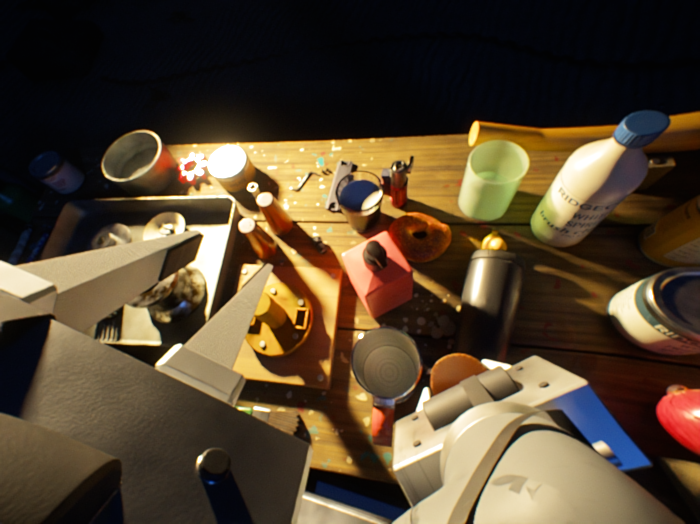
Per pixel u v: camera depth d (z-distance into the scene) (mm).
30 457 50
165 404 80
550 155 671
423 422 280
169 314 658
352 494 915
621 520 117
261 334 598
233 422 83
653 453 477
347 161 752
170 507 64
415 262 634
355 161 754
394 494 983
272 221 671
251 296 155
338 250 674
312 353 584
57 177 826
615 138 423
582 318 548
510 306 510
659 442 480
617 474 135
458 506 141
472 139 606
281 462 80
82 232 810
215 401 86
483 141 593
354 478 1015
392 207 690
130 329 684
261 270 183
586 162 458
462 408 252
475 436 179
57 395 73
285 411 560
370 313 578
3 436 52
